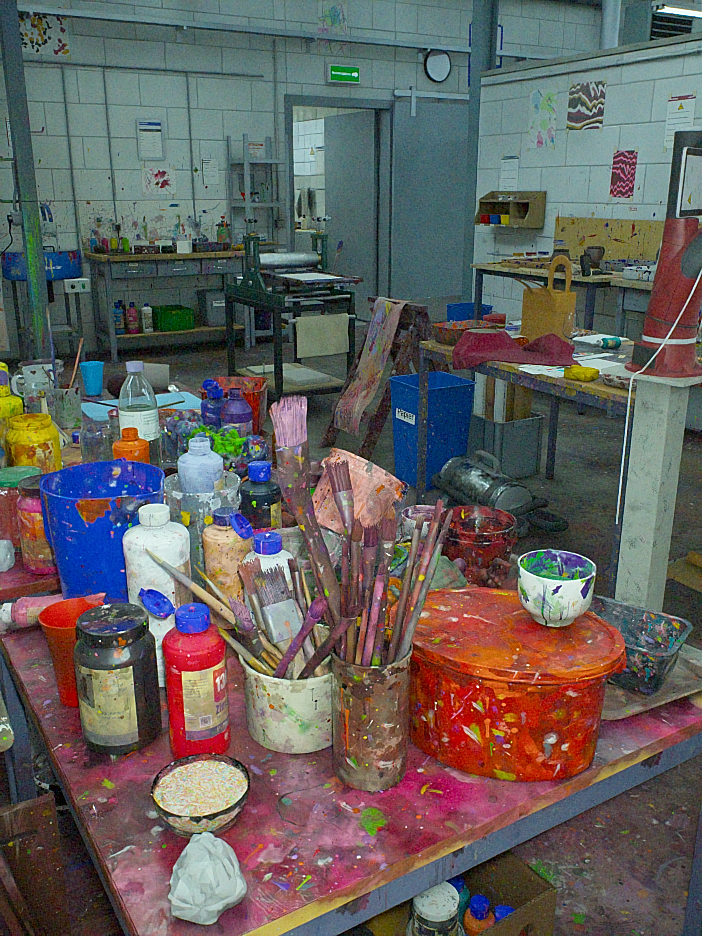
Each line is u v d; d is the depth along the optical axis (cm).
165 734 103.0
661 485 235.5
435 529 89.9
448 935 145.8
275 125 776.9
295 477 89.4
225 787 88.3
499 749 93.7
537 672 88.8
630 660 109.2
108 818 89.2
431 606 103.3
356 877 81.6
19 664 118.1
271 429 510.8
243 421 193.8
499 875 154.6
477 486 346.3
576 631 97.4
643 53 546.2
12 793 151.1
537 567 102.2
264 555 114.7
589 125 593.7
